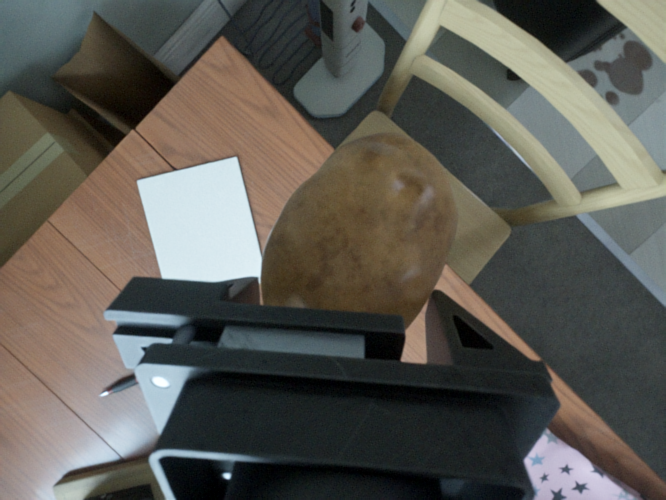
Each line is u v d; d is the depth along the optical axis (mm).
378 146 146
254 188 460
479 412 88
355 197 136
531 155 588
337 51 913
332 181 140
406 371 93
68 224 468
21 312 477
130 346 115
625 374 1216
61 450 488
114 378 480
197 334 113
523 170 1180
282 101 452
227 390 90
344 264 131
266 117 454
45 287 474
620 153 466
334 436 82
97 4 817
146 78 1034
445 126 1176
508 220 765
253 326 106
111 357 478
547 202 652
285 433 82
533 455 455
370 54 1129
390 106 732
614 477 475
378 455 79
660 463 1233
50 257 471
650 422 1225
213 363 92
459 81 565
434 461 79
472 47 1158
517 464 79
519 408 91
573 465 460
